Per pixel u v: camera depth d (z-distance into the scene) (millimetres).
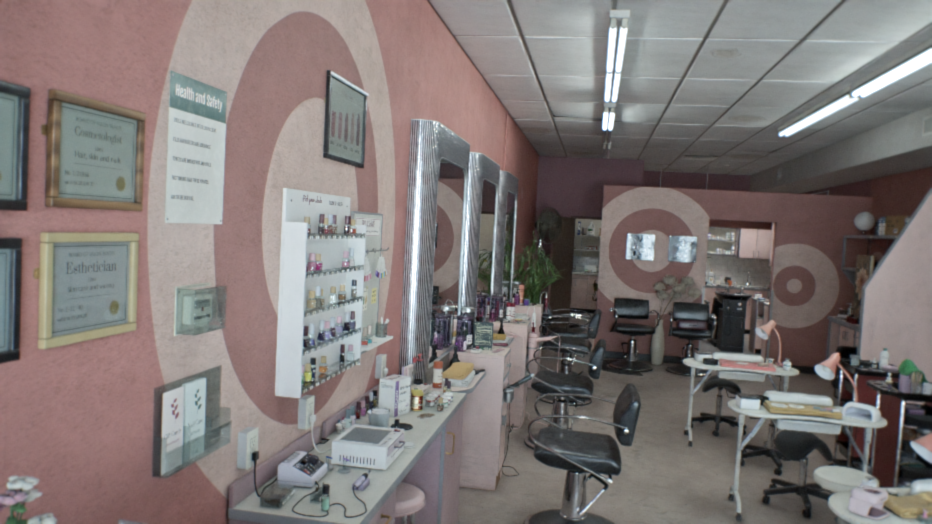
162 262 1790
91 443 1565
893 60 4899
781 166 11618
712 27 4443
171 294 1838
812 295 9755
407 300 4084
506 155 8245
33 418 1392
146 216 1714
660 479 5196
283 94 2413
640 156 11879
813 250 9731
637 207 10115
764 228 13965
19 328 1322
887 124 7348
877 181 9461
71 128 1438
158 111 1735
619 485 5029
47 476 1438
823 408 4526
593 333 7247
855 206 9616
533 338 6384
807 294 9766
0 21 1256
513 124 8720
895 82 5567
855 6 3864
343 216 3016
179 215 1847
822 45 4660
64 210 1444
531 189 11576
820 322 9750
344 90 2957
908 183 8492
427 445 2981
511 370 6393
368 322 3451
